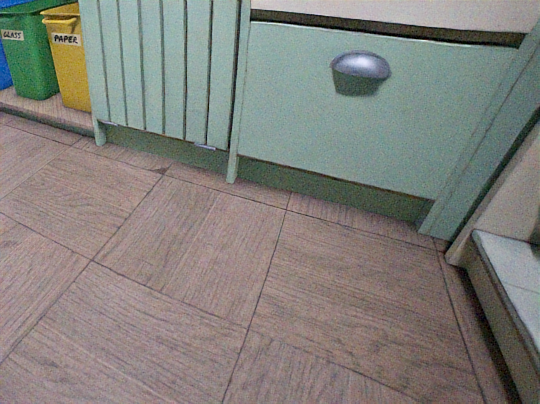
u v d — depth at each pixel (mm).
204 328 482
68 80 1017
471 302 461
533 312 357
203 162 847
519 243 443
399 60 480
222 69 661
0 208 759
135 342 470
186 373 423
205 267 588
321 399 374
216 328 480
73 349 463
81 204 762
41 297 548
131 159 911
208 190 778
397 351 413
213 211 715
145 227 688
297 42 559
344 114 566
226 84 671
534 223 433
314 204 702
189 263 599
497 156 471
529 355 330
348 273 537
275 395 385
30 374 429
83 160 920
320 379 395
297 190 738
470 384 373
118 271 593
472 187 508
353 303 486
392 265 537
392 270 528
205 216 704
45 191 809
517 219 441
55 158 936
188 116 754
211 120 727
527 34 396
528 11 376
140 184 815
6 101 1162
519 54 408
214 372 420
